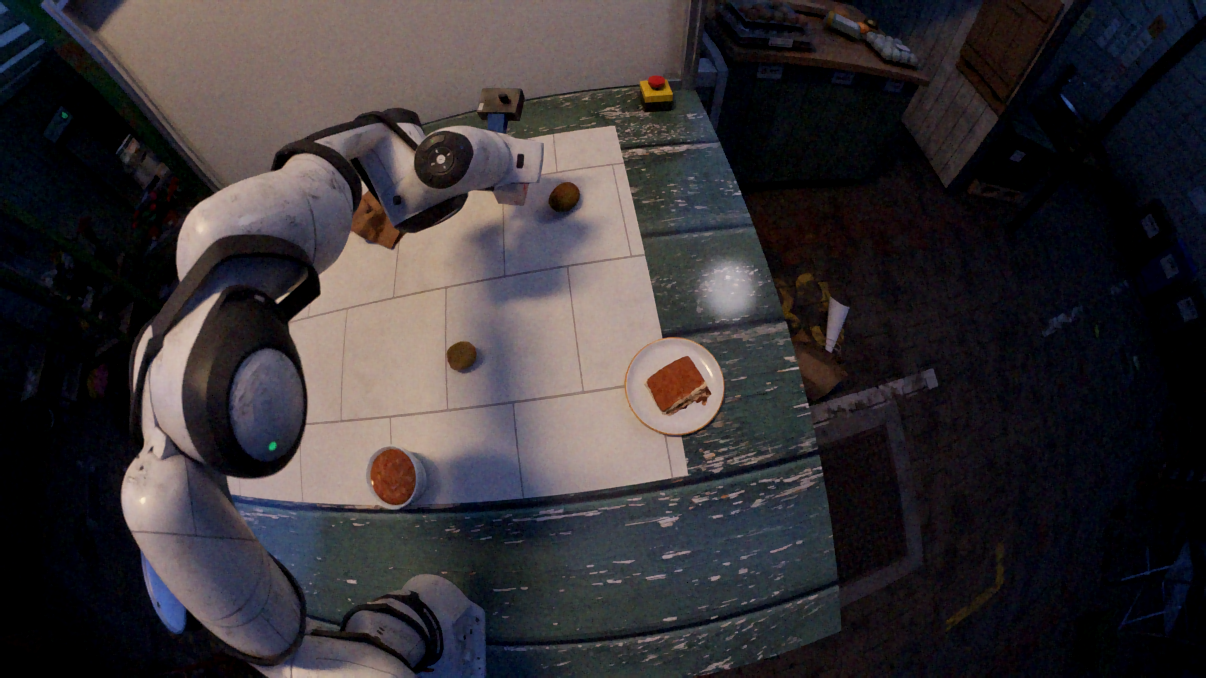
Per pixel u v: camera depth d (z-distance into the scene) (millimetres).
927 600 1174
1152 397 1229
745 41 1054
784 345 709
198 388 136
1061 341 1554
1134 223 1558
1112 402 1328
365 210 770
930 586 1199
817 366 1366
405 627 389
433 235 813
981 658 947
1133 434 1176
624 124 909
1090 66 1057
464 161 424
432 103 895
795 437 651
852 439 1475
